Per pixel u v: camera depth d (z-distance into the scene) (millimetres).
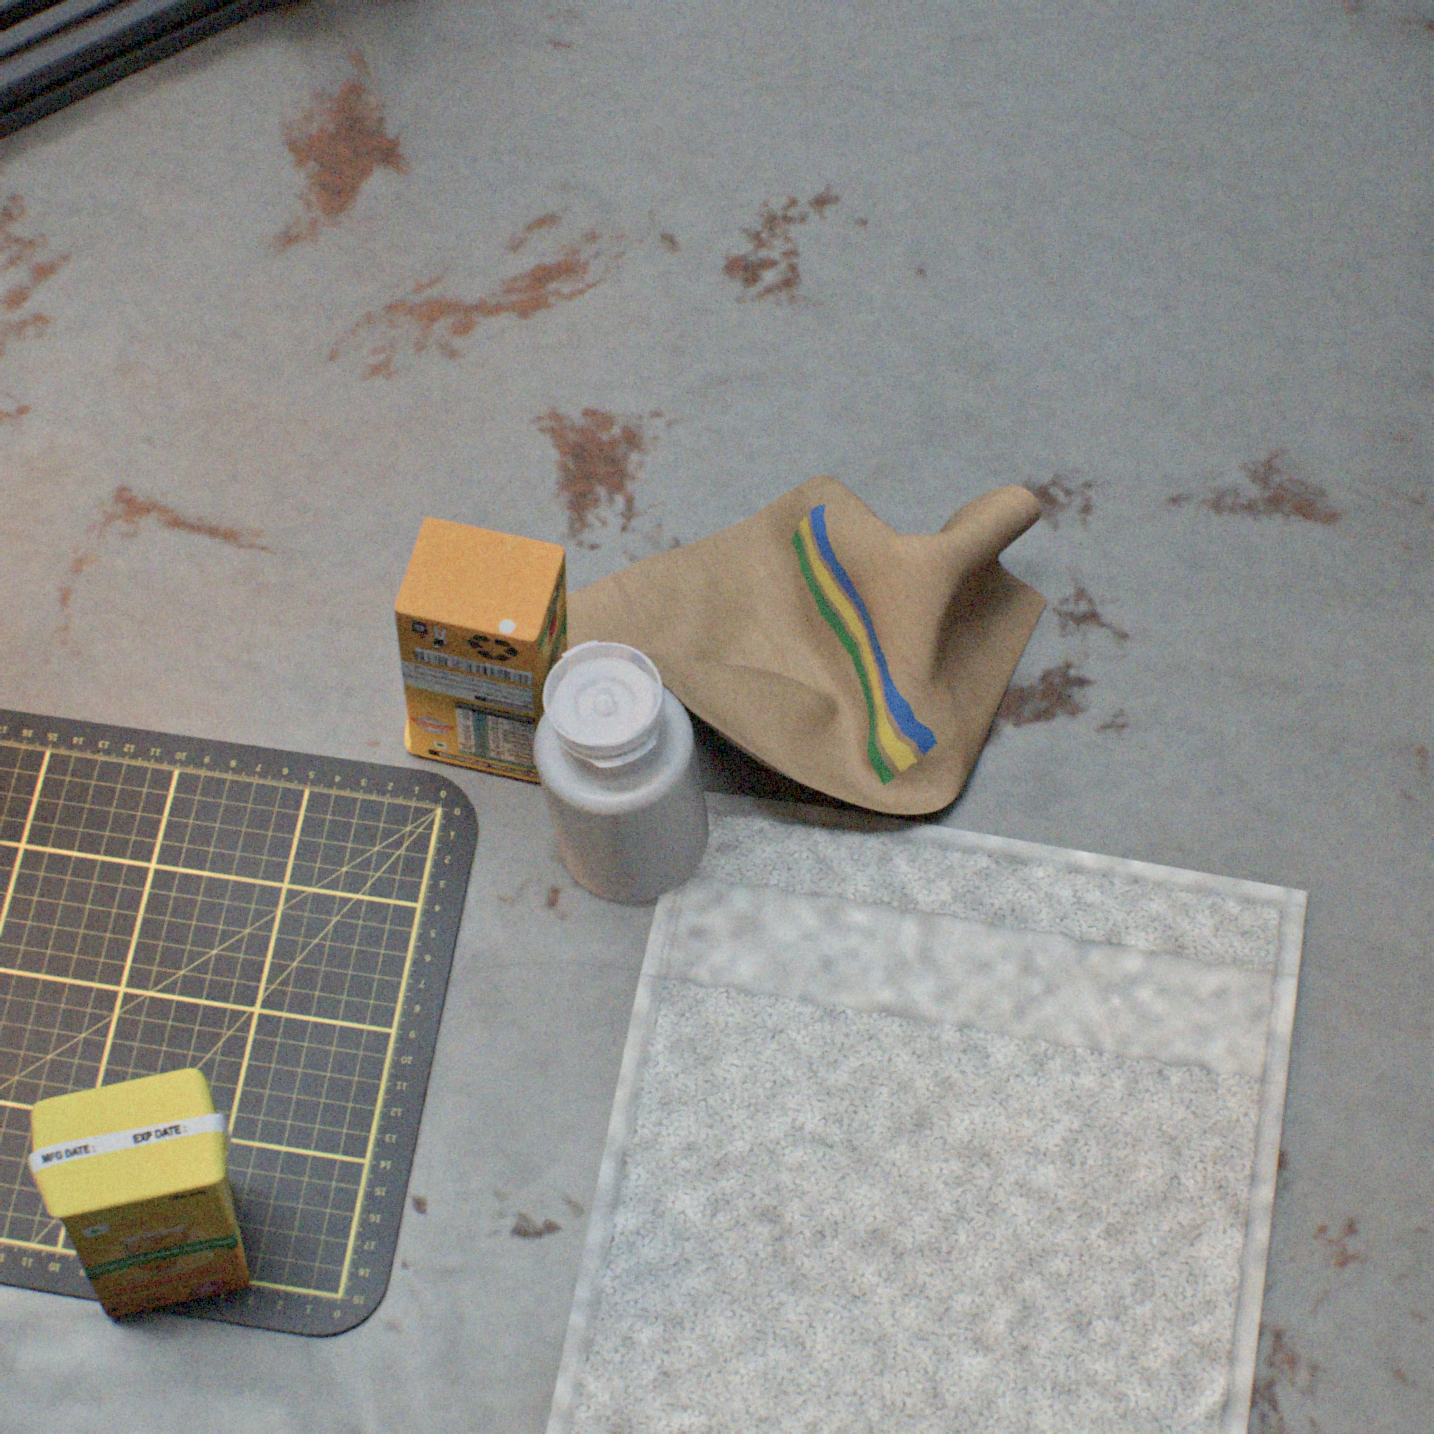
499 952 1087
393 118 1272
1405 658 1159
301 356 1211
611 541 1173
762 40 1300
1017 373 1218
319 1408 1003
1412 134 1288
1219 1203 1044
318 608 1154
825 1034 1071
